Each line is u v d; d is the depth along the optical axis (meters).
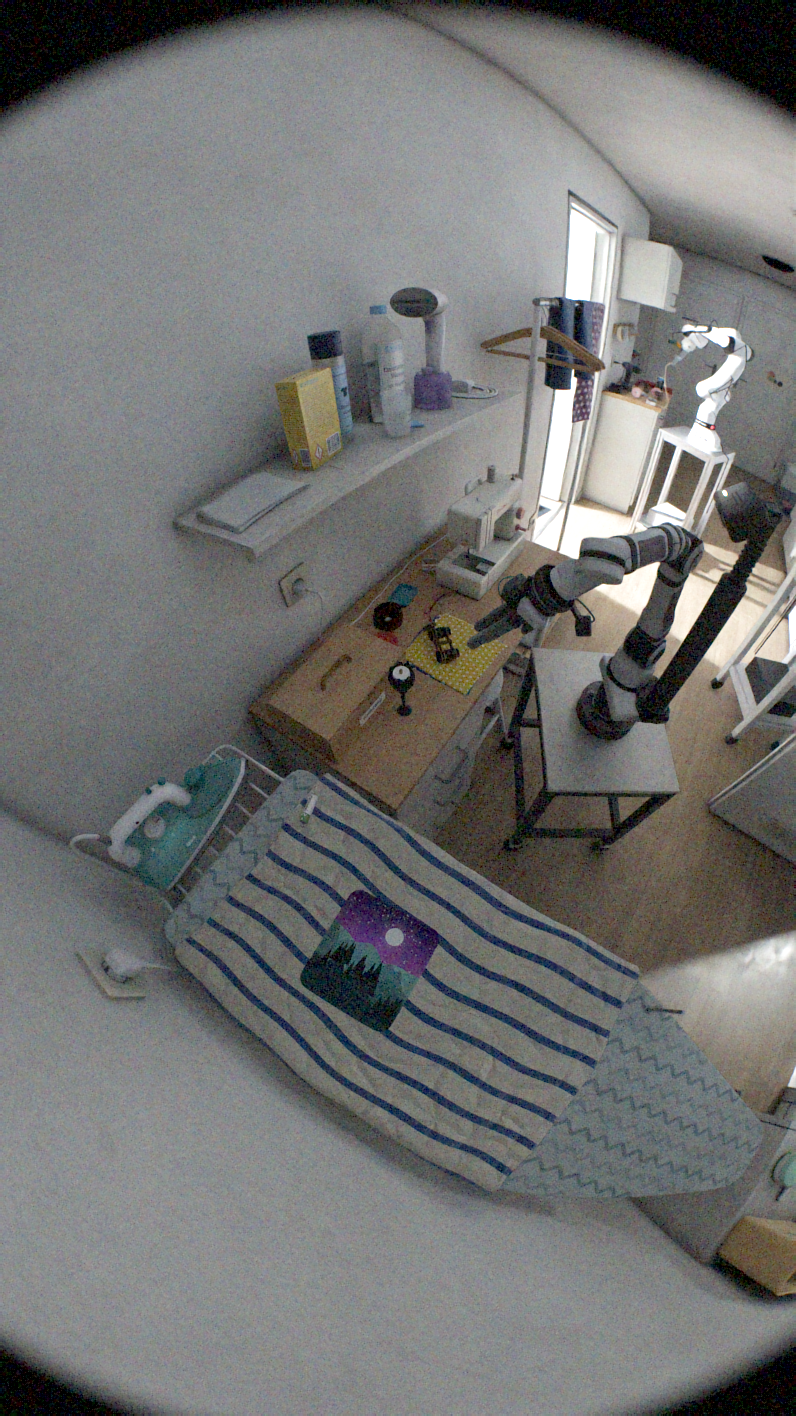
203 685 0.837
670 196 0.727
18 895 0.386
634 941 1.279
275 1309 0.093
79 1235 0.078
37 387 0.290
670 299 1.409
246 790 1.156
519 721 1.535
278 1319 0.084
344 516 0.931
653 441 2.290
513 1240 0.281
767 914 1.230
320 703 0.854
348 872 0.621
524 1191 0.347
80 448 0.393
